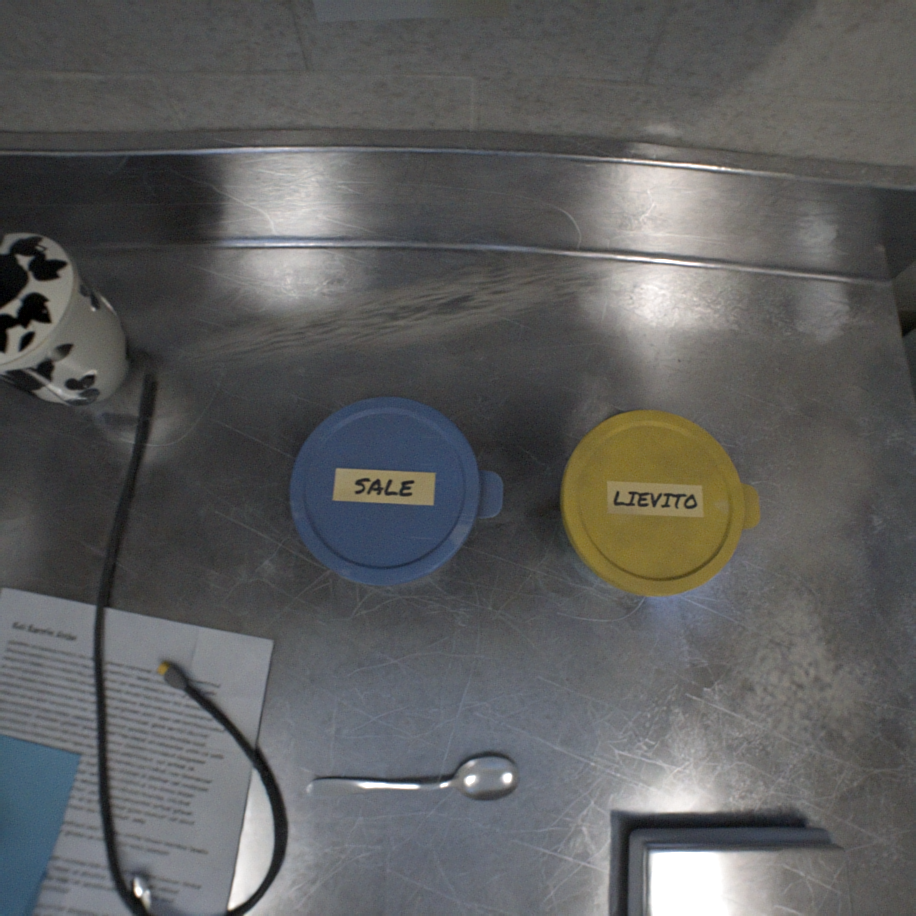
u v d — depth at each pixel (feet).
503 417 1.364
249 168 1.236
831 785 1.144
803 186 1.186
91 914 1.076
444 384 1.386
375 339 1.418
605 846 1.120
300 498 1.038
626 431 1.077
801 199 1.223
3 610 1.236
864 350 1.416
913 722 1.175
